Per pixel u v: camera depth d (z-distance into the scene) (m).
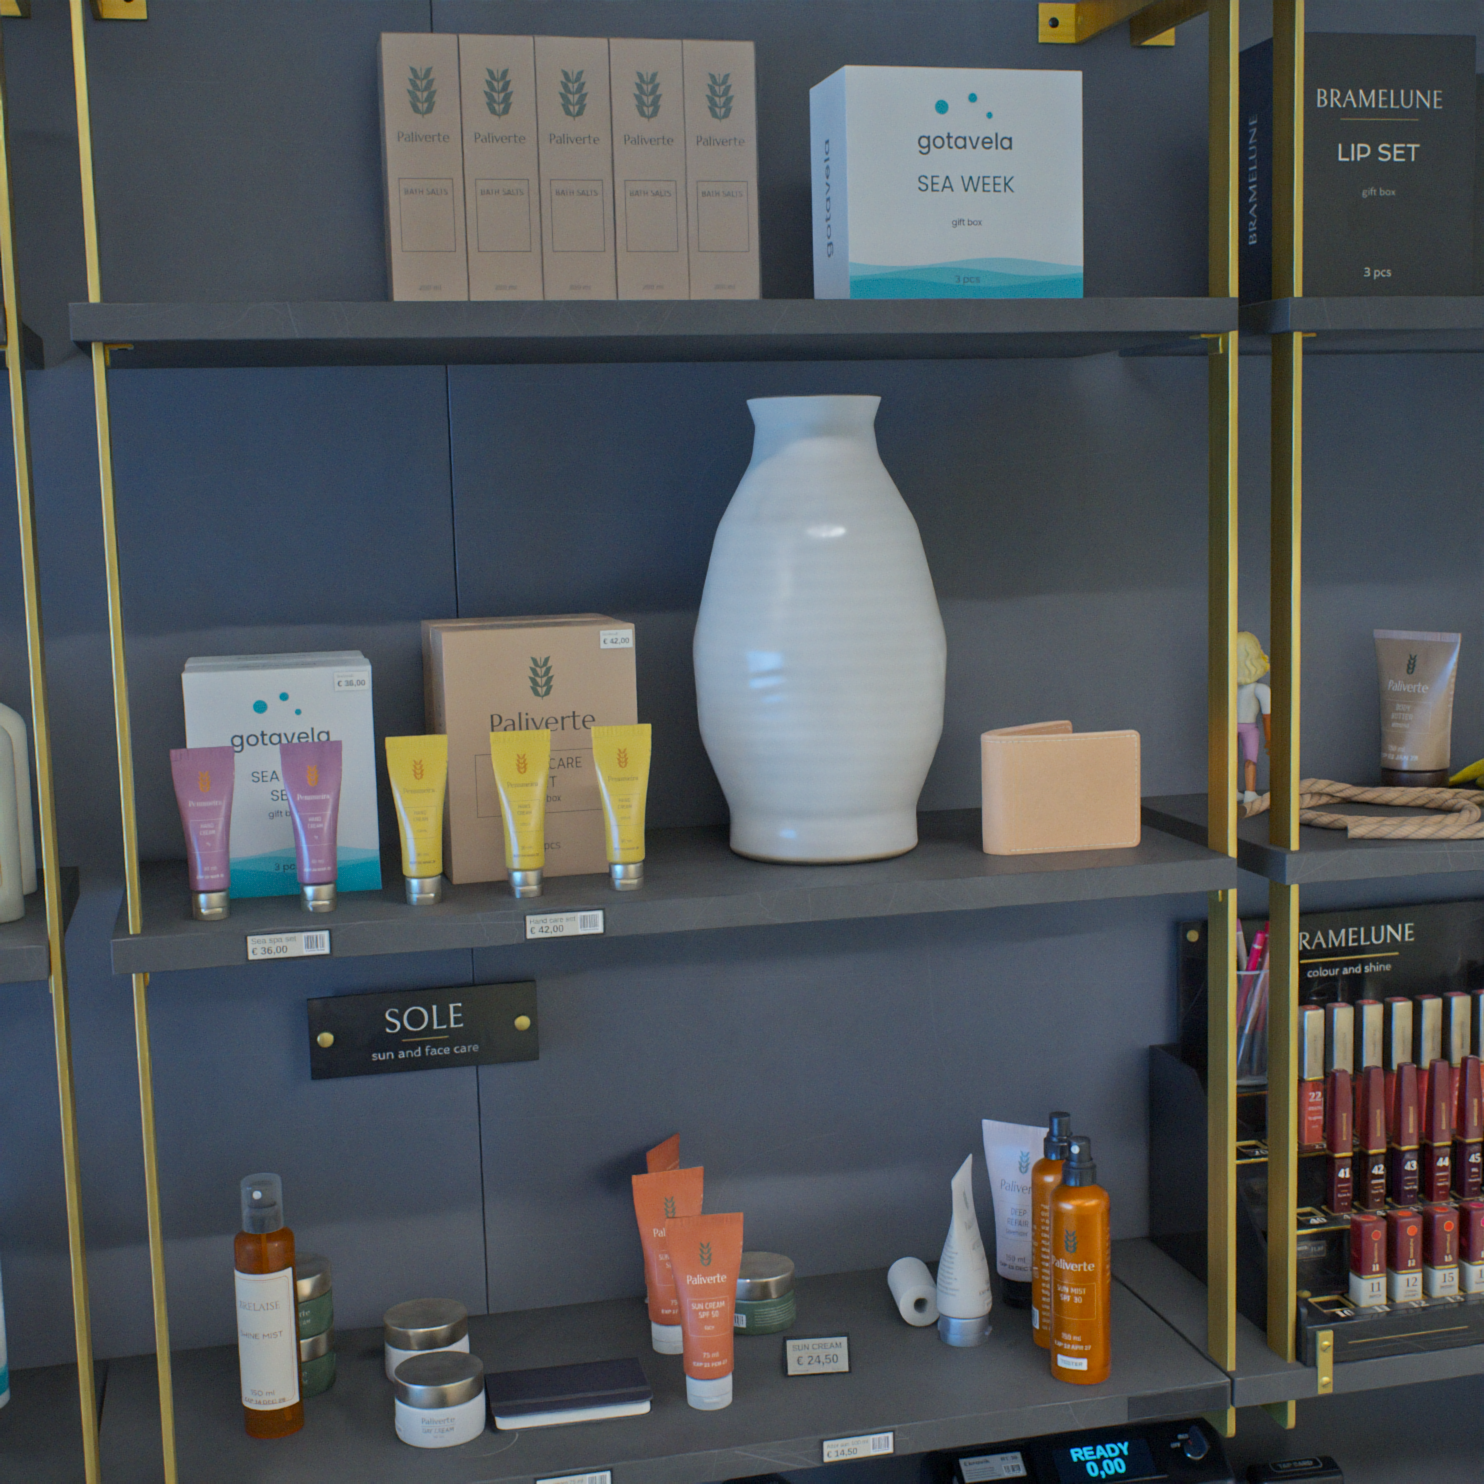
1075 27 1.630
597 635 1.424
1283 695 1.463
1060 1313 1.483
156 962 1.274
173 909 1.355
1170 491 1.698
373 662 1.561
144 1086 1.295
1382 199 1.502
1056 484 1.674
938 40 1.610
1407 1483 1.860
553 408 1.572
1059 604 1.686
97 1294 1.566
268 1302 1.417
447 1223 1.624
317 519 1.540
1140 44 1.644
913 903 1.387
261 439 1.524
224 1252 1.585
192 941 1.278
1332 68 1.483
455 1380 1.413
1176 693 1.720
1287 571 1.448
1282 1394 1.497
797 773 1.426
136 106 1.478
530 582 1.583
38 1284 1.555
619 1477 1.384
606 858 1.443
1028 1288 1.617
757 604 1.418
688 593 1.613
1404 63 1.494
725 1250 1.460
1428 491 1.754
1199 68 1.663
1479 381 1.753
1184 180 1.671
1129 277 1.669
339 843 1.396
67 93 1.466
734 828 1.487
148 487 1.509
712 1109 1.665
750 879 1.407
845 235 1.419
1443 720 1.661
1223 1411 1.510
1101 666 1.701
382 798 1.575
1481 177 1.551
